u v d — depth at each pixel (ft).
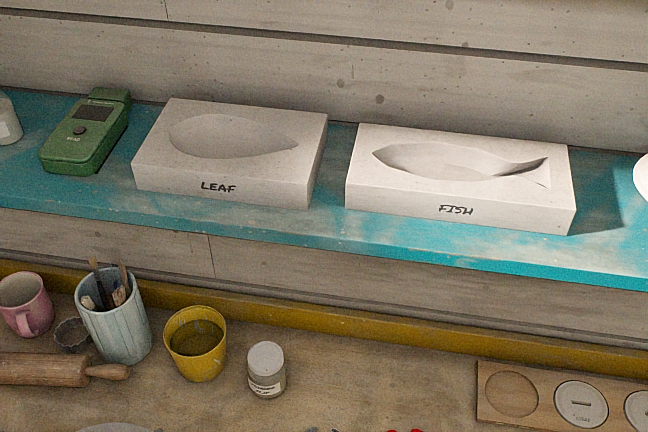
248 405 3.367
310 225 2.284
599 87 2.377
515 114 2.523
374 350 3.606
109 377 3.383
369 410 3.344
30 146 2.610
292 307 3.577
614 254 2.181
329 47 2.463
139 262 3.642
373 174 2.280
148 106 2.806
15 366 3.351
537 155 2.353
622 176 2.467
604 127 2.491
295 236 2.273
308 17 2.391
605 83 2.361
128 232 3.471
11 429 3.273
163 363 3.549
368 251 2.259
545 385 3.407
